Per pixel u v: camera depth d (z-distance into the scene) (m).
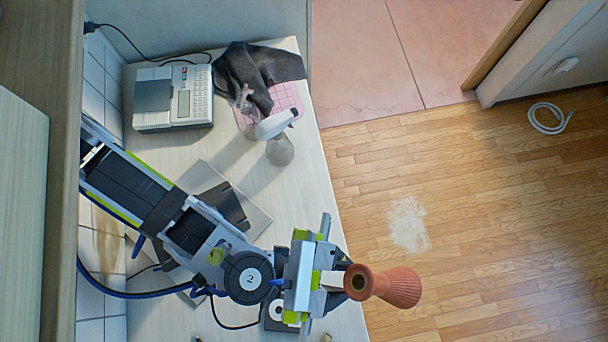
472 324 1.460
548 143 1.751
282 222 0.768
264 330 0.691
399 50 1.966
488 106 1.809
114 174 0.428
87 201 0.644
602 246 1.567
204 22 0.897
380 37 2.000
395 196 1.662
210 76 0.855
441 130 1.784
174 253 0.429
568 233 1.590
